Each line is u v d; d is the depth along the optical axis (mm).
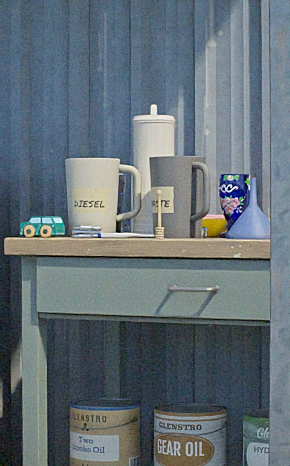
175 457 3067
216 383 3502
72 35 3653
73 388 3655
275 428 1821
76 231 3023
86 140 3659
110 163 3098
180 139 3545
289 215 1812
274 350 1822
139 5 3565
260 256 2778
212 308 2841
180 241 2859
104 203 3094
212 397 3497
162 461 3092
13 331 3738
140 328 3567
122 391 3464
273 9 1820
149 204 3143
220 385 3497
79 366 3647
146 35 3573
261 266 2792
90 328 3666
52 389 3717
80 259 2980
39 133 3733
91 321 3664
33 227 3086
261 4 3412
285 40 1813
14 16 3735
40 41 3731
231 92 3479
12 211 3738
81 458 3180
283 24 1814
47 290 3018
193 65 3525
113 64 3632
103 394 3647
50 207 3718
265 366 3411
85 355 3658
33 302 3052
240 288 2813
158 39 3573
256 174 3451
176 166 2965
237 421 3475
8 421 3781
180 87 3545
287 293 1813
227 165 3487
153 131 3141
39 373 3053
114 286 2943
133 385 3576
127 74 3614
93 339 3662
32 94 3742
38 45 3734
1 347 3790
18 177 3730
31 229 3084
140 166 3154
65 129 3696
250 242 2788
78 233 3022
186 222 2975
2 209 3786
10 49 3774
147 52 3575
